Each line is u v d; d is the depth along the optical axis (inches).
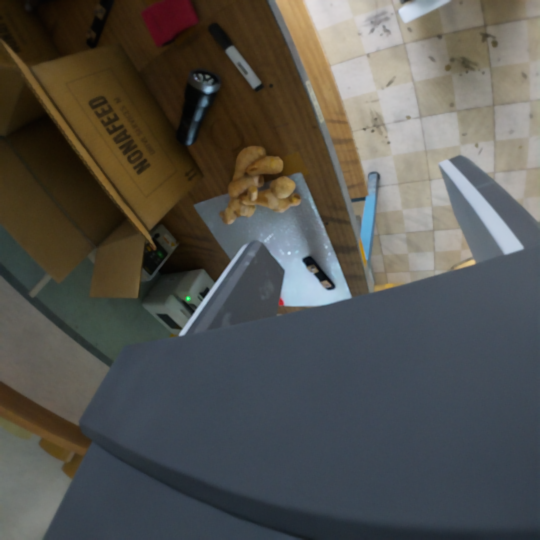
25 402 19.99
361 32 31.27
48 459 22.77
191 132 18.54
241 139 19.25
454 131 36.15
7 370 21.16
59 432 18.54
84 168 22.62
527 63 24.14
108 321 32.12
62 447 19.06
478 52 26.51
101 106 14.99
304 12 26.21
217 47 14.56
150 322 37.68
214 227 27.56
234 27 13.31
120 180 16.37
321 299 29.74
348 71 36.34
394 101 37.02
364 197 43.90
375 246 59.83
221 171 22.10
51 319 25.95
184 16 12.62
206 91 15.33
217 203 24.97
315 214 21.92
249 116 17.66
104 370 30.86
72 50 17.01
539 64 23.36
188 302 33.01
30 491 20.07
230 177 22.25
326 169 18.65
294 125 17.07
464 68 28.96
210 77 16.02
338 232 22.36
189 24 13.02
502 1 20.47
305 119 16.49
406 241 55.48
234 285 3.43
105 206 24.55
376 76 35.30
